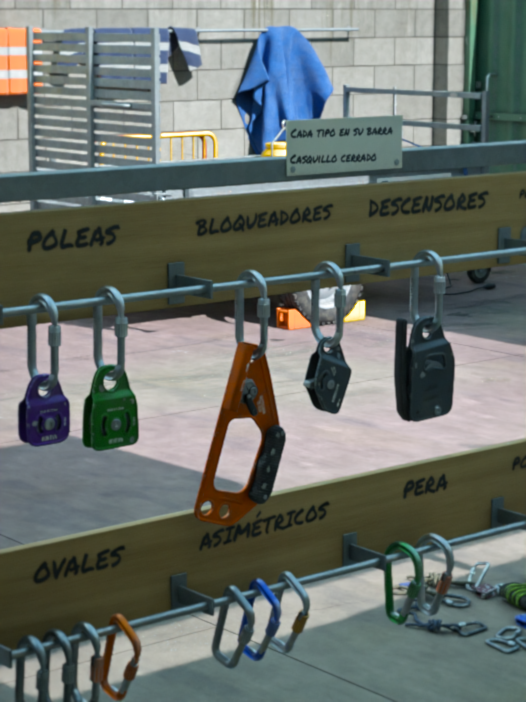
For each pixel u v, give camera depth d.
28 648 2.044
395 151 2.394
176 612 2.171
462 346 9.807
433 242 2.445
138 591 2.212
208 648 5.152
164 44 11.712
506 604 5.535
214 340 9.981
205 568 2.274
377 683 4.884
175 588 2.244
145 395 8.553
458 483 2.545
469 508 2.567
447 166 2.462
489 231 2.511
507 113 13.279
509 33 13.184
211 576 2.282
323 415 8.129
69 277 2.082
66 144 10.458
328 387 2.266
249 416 2.209
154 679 4.913
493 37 13.281
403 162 2.409
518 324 10.498
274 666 5.011
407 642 5.202
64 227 2.068
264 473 2.226
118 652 5.120
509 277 12.358
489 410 8.232
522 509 2.639
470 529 2.574
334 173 2.335
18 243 2.032
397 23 13.134
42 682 2.034
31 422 1.996
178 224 2.169
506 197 2.523
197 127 12.128
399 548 2.410
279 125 12.359
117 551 2.182
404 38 13.198
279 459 2.235
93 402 2.046
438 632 5.286
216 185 2.216
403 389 2.357
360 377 8.975
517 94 13.184
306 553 2.380
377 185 2.365
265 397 2.220
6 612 2.093
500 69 13.294
